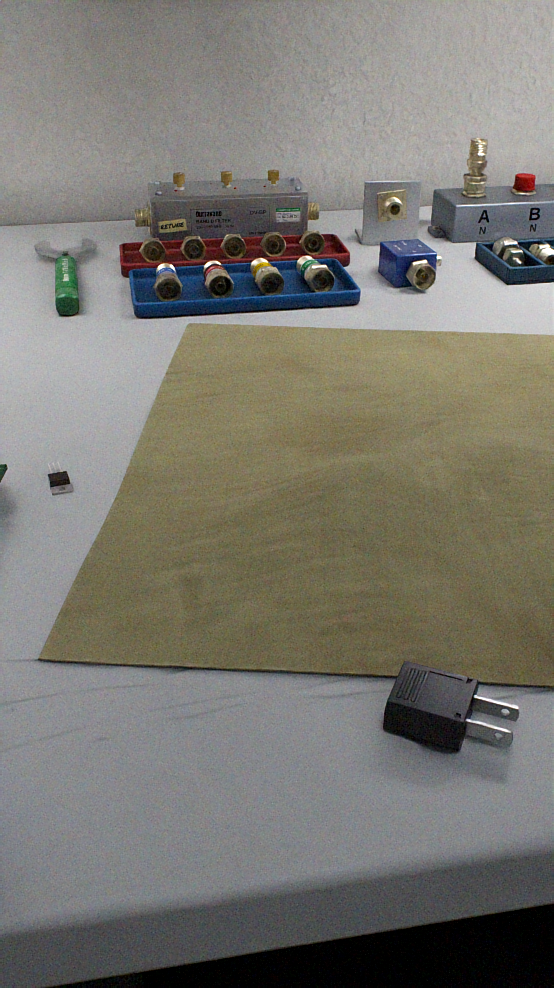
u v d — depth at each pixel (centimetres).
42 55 83.7
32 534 44.9
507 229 85.3
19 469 50.2
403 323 68.4
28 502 47.4
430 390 58.4
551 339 65.4
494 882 30.4
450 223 84.9
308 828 30.4
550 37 90.5
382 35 87.8
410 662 35.1
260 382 59.3
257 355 63.0
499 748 33.4
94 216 91.6
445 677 34.5
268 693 35.7
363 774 32.3
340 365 61.6
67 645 37.8
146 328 67.5
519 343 64.8
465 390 58.4
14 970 28.4
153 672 36.7
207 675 36.6
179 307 69.0
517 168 96.5
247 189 83.7
